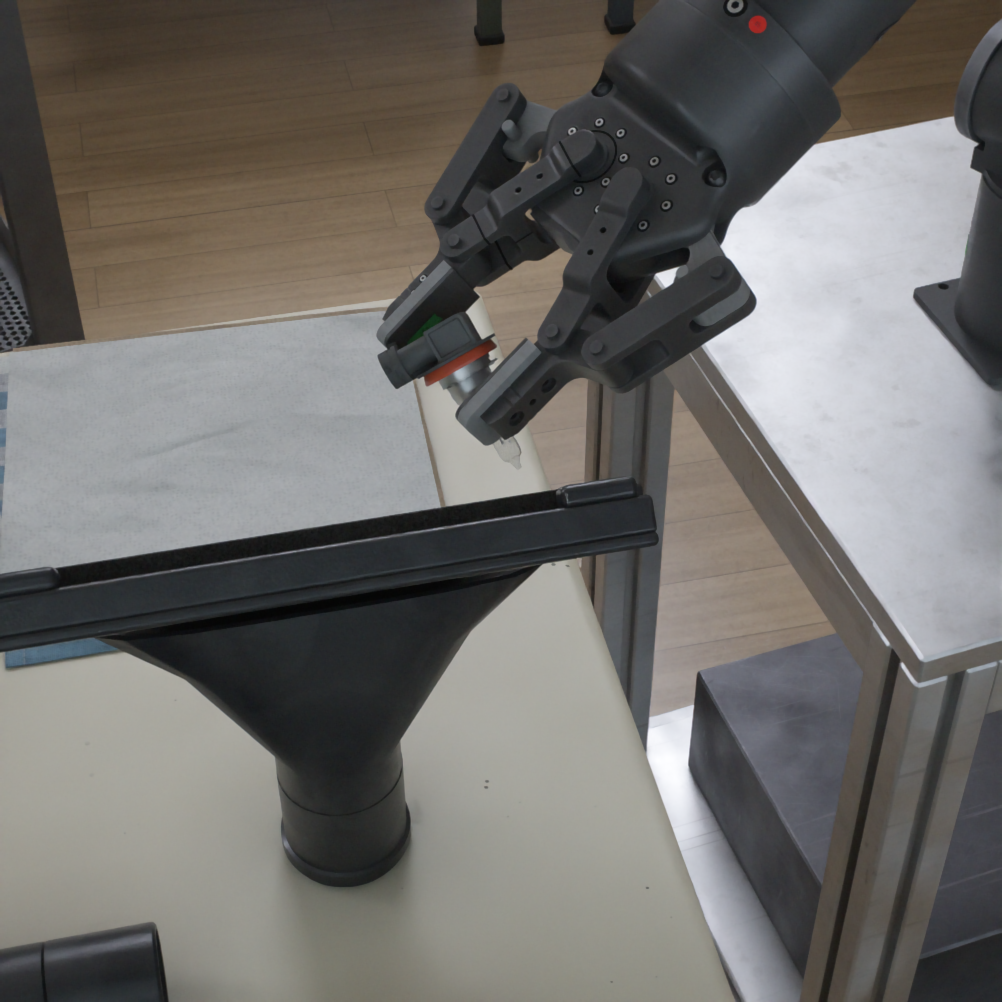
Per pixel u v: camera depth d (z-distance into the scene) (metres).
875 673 0.800
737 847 1.226
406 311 0.662
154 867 0.665
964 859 1.109
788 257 0.959
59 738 0.709
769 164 0.631
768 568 1.645
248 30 2.364
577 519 0.589
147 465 0.818
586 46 2.329
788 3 0.622
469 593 0.594
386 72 2.285
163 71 2.290
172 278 1.971
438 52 2.320
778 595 1.620
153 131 2.188
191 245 2.016
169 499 0.801
